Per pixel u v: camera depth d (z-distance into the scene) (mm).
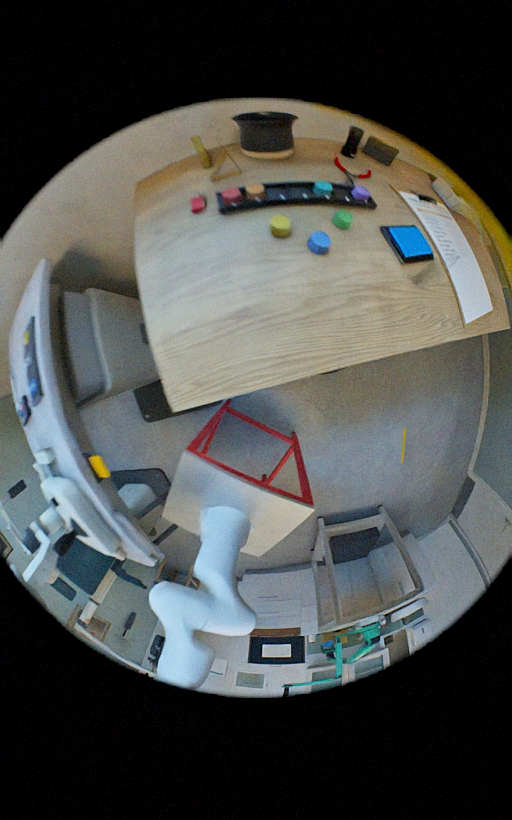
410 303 189
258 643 663
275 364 231
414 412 951
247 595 1146
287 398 999
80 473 231
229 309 218
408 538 1110
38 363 179
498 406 609
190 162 131
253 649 575
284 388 987
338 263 189
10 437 489
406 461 1045
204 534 429
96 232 231
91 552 601
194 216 180
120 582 941
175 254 199
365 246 175
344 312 206
